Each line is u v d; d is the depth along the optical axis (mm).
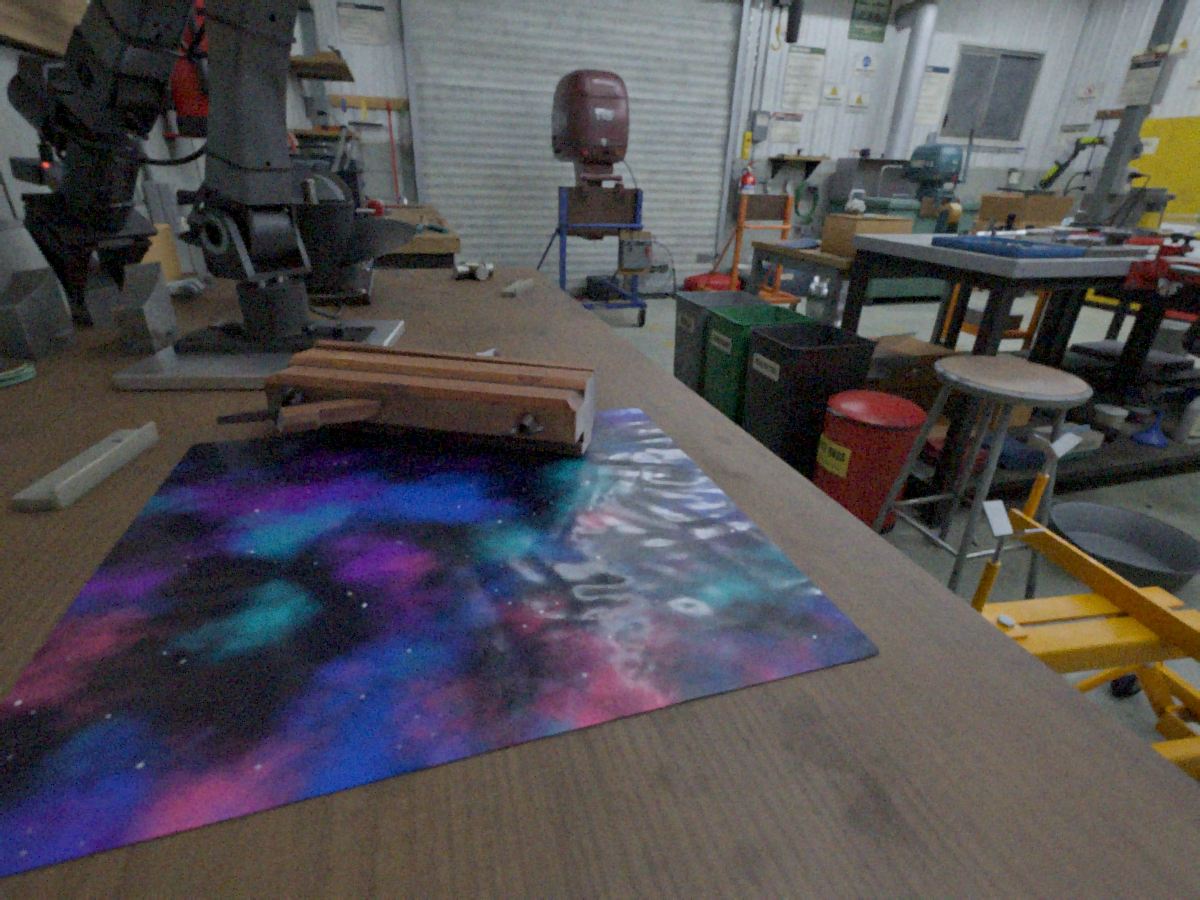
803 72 5412
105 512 361
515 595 302
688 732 233
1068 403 1363
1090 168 6122
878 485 1921
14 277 631
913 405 1940
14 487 384
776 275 5047
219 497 380
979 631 290
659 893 181
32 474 400
